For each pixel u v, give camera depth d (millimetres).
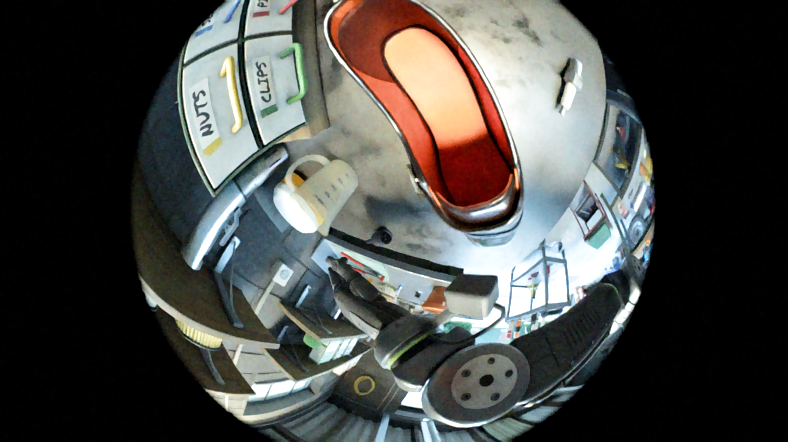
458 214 67
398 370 51
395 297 715
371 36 54
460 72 71
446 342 62
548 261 793
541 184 115
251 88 55
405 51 71
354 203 288
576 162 66
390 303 119
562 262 707
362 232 358
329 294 762
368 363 1403
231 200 149
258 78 55
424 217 239
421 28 51
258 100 69
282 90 88
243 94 52
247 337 90
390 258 556
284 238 449
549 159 92
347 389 918
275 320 360
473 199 167
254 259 315
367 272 674
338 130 185
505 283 1895
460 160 141
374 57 73
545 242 1026
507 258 224
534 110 73
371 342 1718
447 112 103
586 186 427
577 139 51
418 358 58
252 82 52
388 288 723
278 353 252
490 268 267
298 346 435
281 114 102
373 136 174
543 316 513
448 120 109
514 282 1255
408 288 681
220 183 66
